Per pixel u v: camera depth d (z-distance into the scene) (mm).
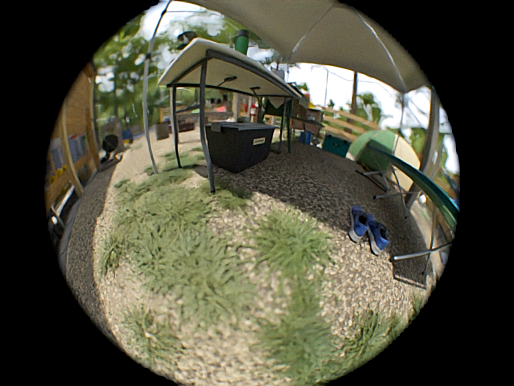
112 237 251
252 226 490
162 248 323
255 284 283
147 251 292
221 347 101
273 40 833
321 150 2038
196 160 1025
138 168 879
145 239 338
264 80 605
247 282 281
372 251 328
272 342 116
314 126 2330
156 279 220
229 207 575
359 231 378
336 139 1802
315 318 167
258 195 675
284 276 300
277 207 602
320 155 1655
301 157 1393
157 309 144
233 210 561
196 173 827
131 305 101
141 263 238
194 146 1481
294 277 309
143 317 89
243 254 380
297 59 1278
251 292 260
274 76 514
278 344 115
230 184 747
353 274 273
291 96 933
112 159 1008
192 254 333
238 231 463
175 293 216
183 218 458
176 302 192
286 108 1180
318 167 1172
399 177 1106
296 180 865
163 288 205
